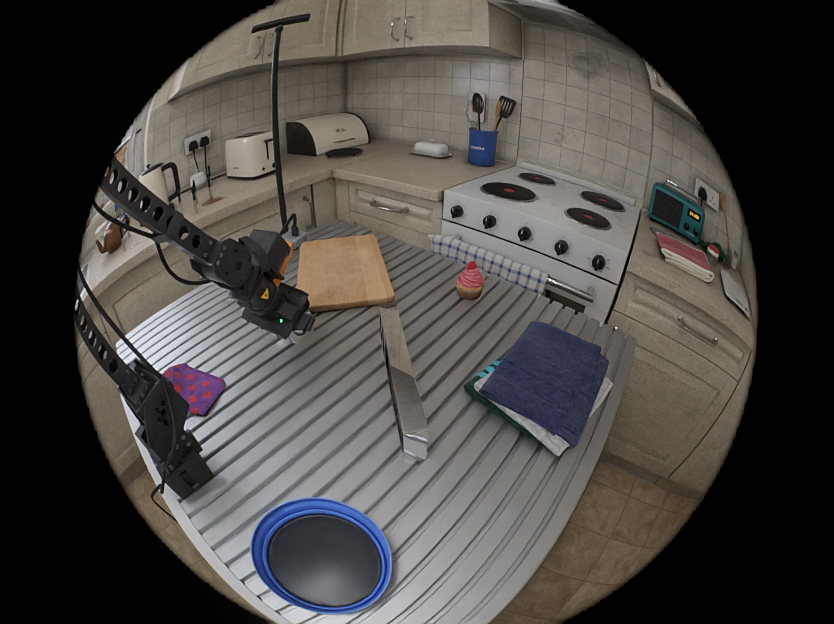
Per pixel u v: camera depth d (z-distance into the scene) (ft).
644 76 2.546
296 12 3.058
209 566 2.496
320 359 2.086
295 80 4.891
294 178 3.994
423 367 2.061
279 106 4.966
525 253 3.262
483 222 3.335
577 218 3.043
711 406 2.442
